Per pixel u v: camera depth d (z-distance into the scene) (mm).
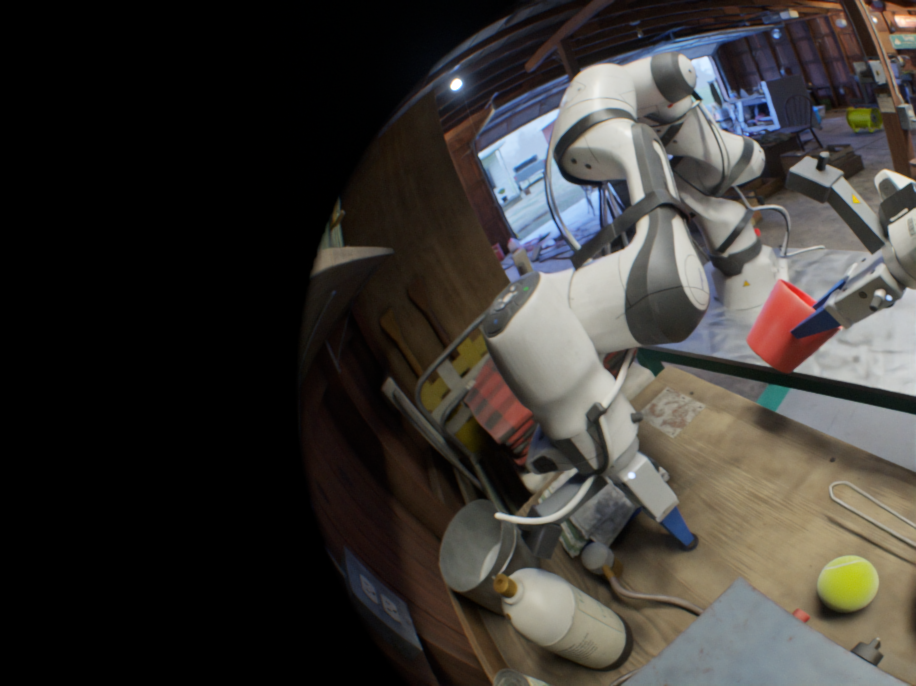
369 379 982
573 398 346
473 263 1212
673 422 741
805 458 611
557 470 401
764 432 668
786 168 3592
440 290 1140
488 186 5451
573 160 398
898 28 4963
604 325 375
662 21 3676
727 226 876
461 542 568
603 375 380
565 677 432
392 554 498
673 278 355
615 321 370
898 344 775
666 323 367
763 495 586
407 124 677
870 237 393
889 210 365
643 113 527
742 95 7403
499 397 833
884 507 477
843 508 536
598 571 515
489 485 1042
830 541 507
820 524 529
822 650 301
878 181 382
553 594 371
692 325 391
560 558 592
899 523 495
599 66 393
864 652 336
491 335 299
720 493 609
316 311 141
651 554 562
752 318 967
